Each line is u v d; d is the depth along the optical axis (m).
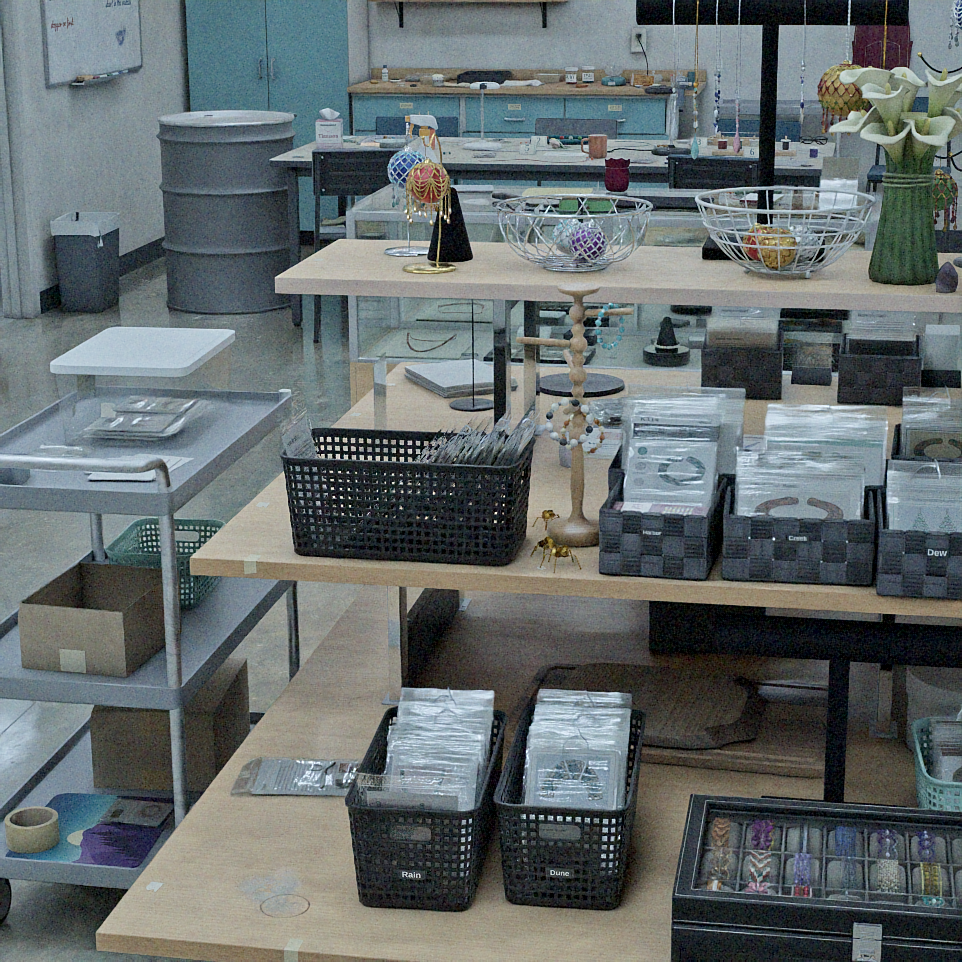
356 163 8.319
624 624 3.657
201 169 9.001
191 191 9.036
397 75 11.096
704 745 3.052
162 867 2.734
